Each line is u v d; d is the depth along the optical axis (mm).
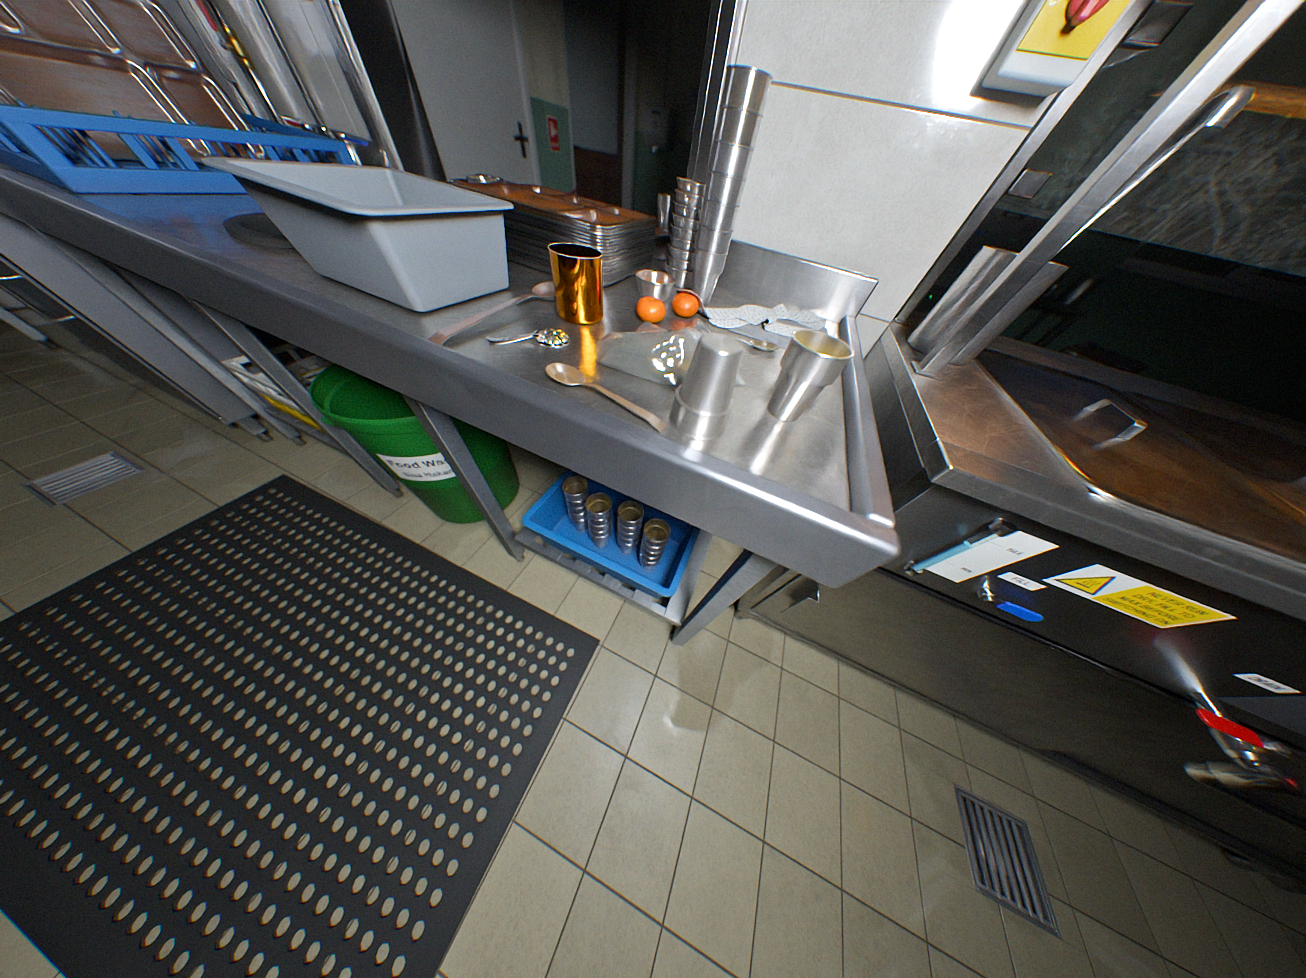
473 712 762
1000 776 853
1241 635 346
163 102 646
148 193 553
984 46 420
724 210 496
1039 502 316
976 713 742
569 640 905
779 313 649
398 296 394
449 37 1341
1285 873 663
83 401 1208
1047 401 502
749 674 927
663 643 947
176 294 893
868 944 624
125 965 490
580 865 634
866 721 892
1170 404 595
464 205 384
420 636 852
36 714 649
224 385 985
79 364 1333
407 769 680
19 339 1376
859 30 449
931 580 487
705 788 742
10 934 496
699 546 985
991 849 762
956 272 2315
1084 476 346
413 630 859
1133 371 1384
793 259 648
